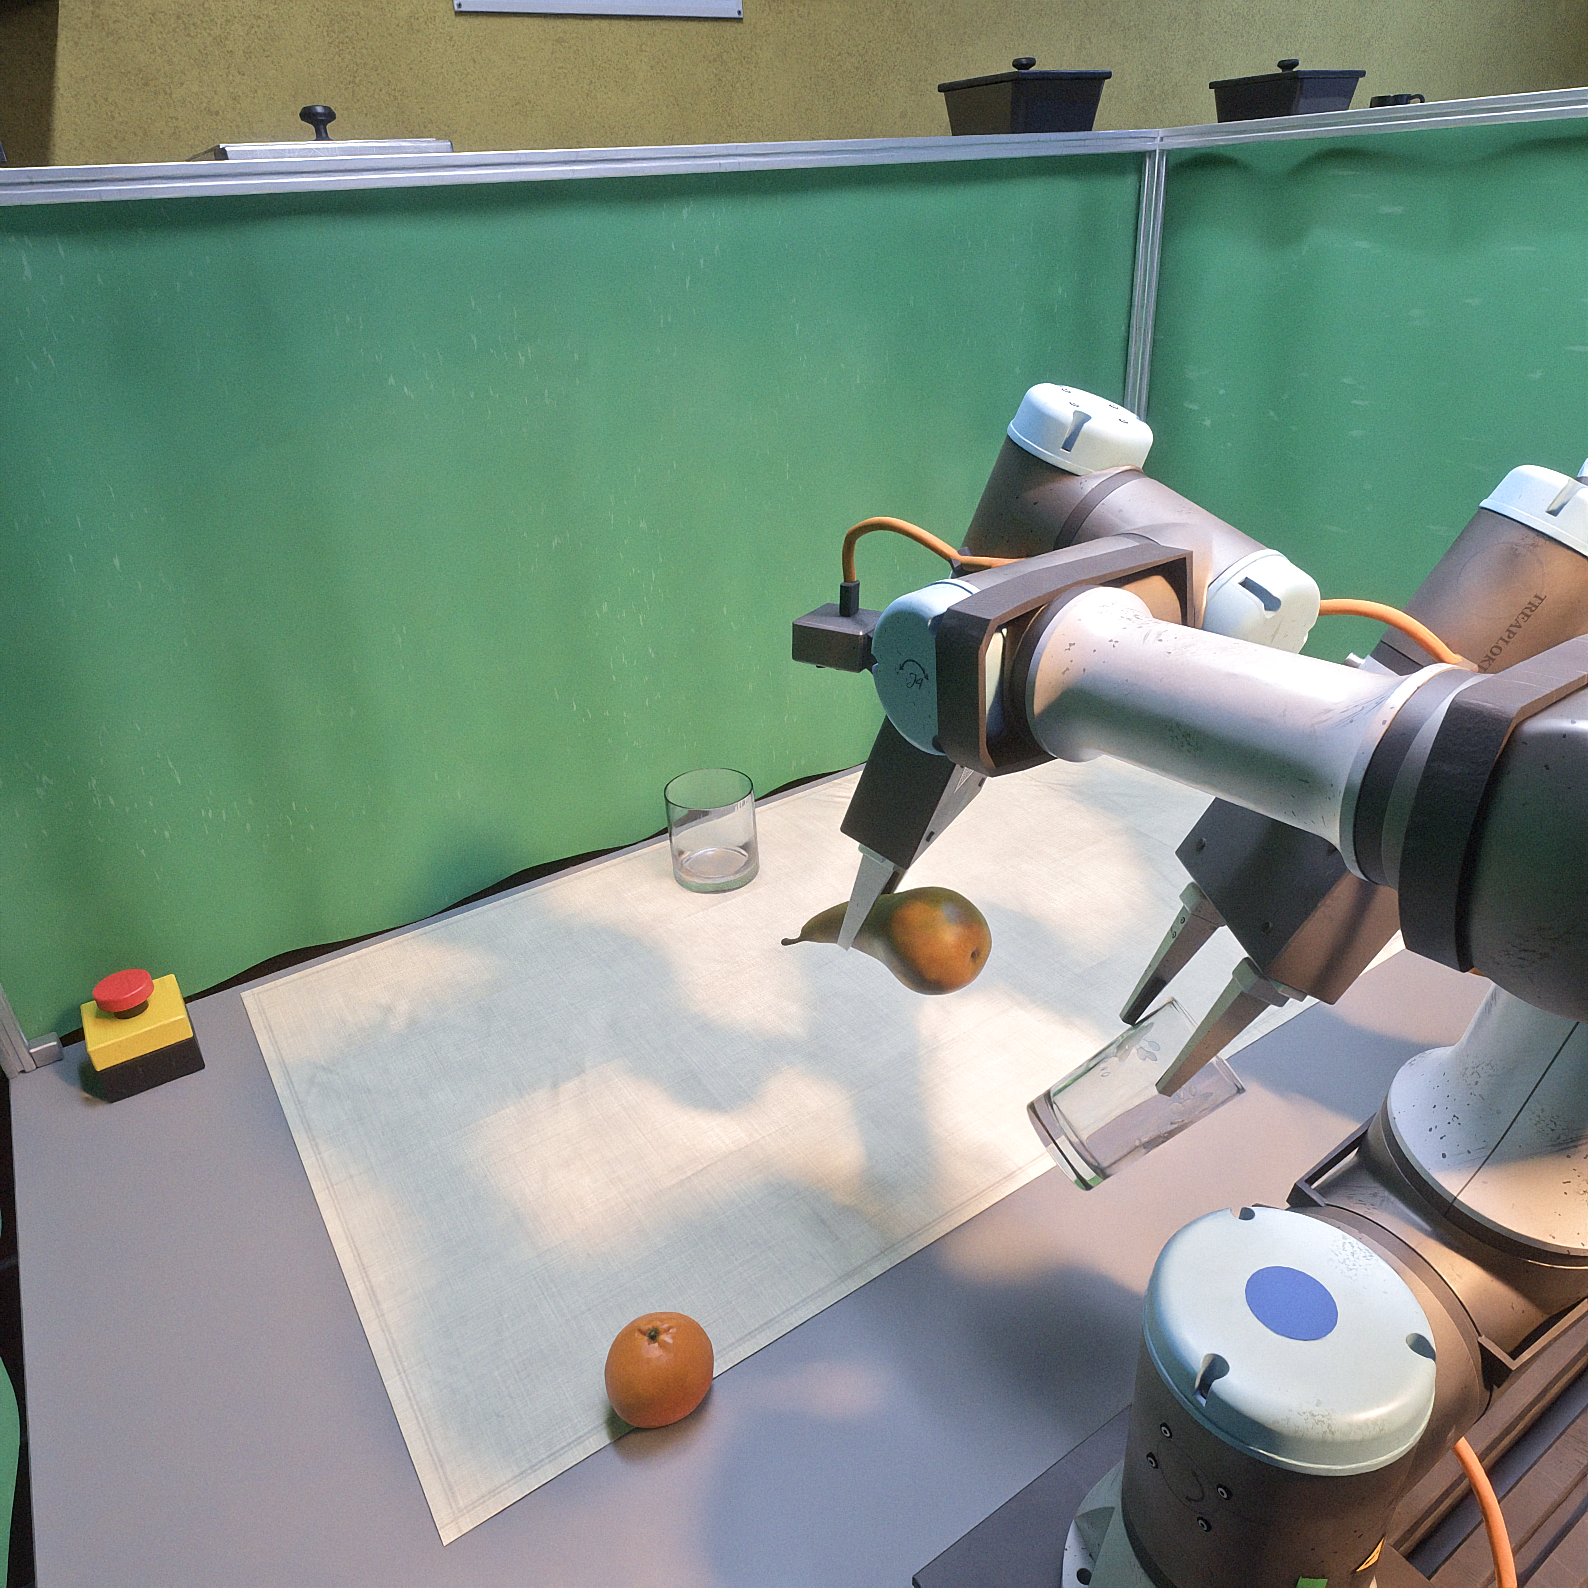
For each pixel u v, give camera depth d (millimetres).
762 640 1187
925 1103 819
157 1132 837
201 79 1385
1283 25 2278
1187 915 592
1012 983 936
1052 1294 674
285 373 851
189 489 851
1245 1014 540
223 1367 661
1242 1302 378
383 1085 867
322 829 999
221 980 999
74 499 806
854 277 1087
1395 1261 400
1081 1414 608
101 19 1316
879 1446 598
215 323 819
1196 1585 396
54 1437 628
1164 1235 707
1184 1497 384
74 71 1320
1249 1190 735
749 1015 918
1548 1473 529
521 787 1106
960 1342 650
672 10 1642
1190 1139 776
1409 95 1928
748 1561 551
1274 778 322
